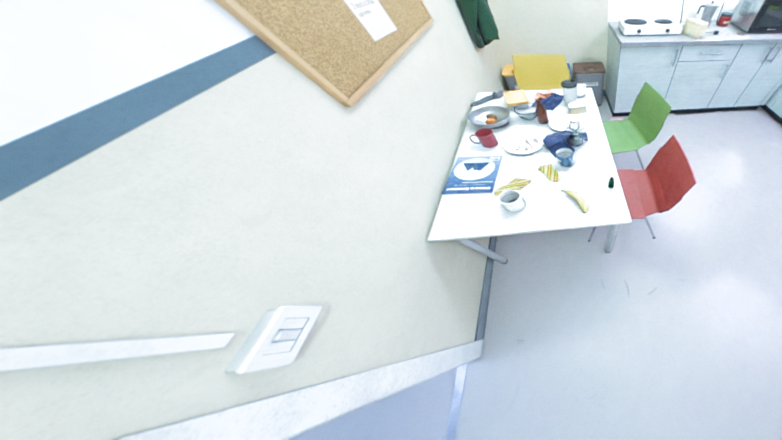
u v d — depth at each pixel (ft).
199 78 1.309
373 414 3.455
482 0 5.009
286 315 1.459
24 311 0.832
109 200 1.010
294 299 1.590
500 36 7.179
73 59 0.977
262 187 1.508
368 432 3.336
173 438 1.059
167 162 1.168
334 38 2.098
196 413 1.150
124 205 1.042
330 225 1.884
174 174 1.183
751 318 4.368
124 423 0.976
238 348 1.313
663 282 4.769
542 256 5.084
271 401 1.385
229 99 1.415
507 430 3.372
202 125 1.296
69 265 0.915
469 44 5.432
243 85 1.486
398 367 2.282
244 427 1.269
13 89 0.863
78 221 0.942
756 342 4.123
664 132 8.061
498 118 4.596
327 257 1.829
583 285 4.703
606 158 3.911
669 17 7.221
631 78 7.079
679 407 3.561
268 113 1.591
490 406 3.532
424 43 3.588
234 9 1.451
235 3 1.456
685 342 4.105
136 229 1.062
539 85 6.706
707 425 3.440
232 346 1.293
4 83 0.850
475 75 5.537
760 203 6.130
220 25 1.421
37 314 0.851
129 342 0.987
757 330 4.243
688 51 6.509
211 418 1.168
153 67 1.167
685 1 6.880
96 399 0.929
